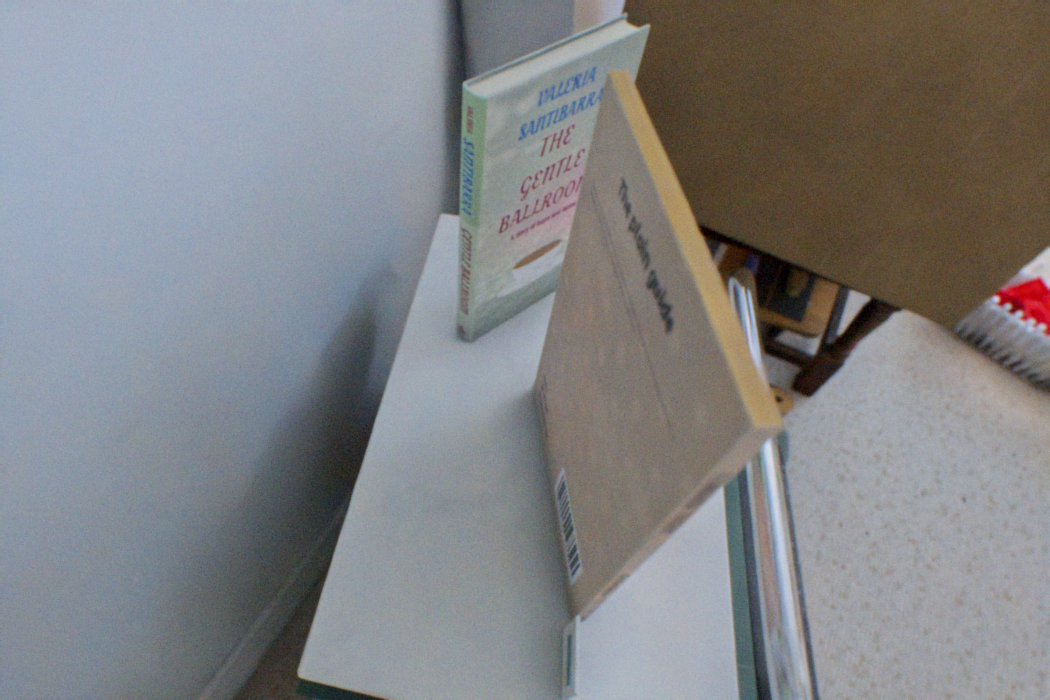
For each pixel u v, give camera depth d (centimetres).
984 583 106.2
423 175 76.0
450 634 43.1
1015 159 68.7
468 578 45.4
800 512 114.2
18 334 37.6
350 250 68.6
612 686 41.0
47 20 31.4
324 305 69.0
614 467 31.6
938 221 77.8
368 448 52.1
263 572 87.8
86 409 45.1
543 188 47.8
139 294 44.6
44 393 41.2
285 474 79.7
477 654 42.3
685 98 87.0
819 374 123.0
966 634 101.3
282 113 49.2
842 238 86.8
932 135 72.0
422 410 54.2
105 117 36.3
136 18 35.3
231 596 81.9
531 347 58.3
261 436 69.7
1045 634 101.2
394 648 42.6
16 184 33.6
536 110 40.6
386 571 45.8
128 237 41.5
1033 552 109.3
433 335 59.3
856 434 124.0
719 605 44.1
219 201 47.5
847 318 142.3
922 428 124.6
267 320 60.5
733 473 20.7
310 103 51.6
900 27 67.0
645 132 26.6
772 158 85.2
